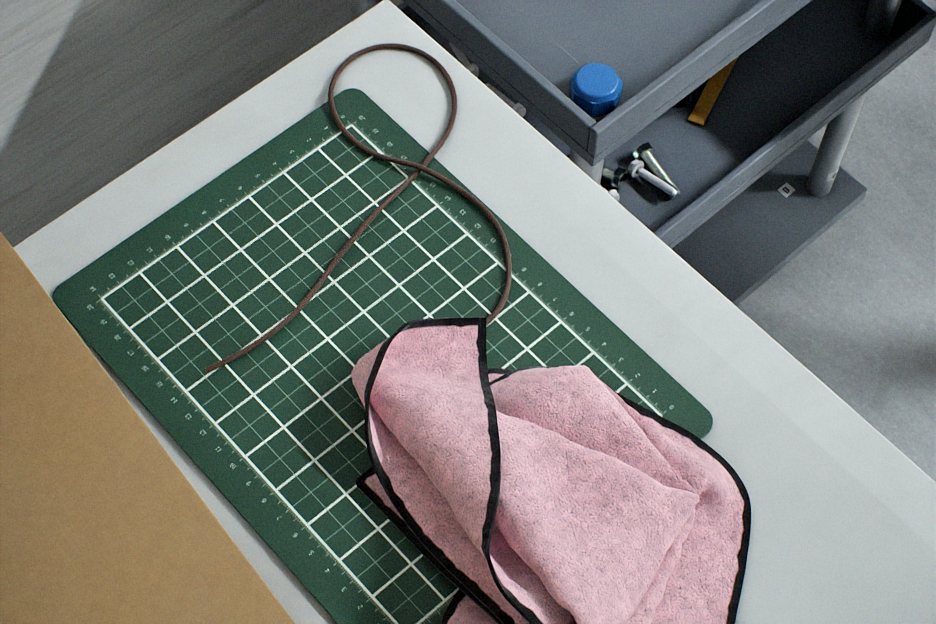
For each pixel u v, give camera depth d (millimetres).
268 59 1639
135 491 635
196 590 614
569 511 758
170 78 1543
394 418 792
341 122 906
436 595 766
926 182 1932
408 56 939
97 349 832
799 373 834
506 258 861
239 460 801
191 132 908
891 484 802
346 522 785
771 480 802
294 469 799
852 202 1771
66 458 642
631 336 844
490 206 885
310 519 785
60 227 874
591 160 1157
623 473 767
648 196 1440
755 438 814
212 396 819
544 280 858
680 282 861
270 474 797
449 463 768
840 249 1881
